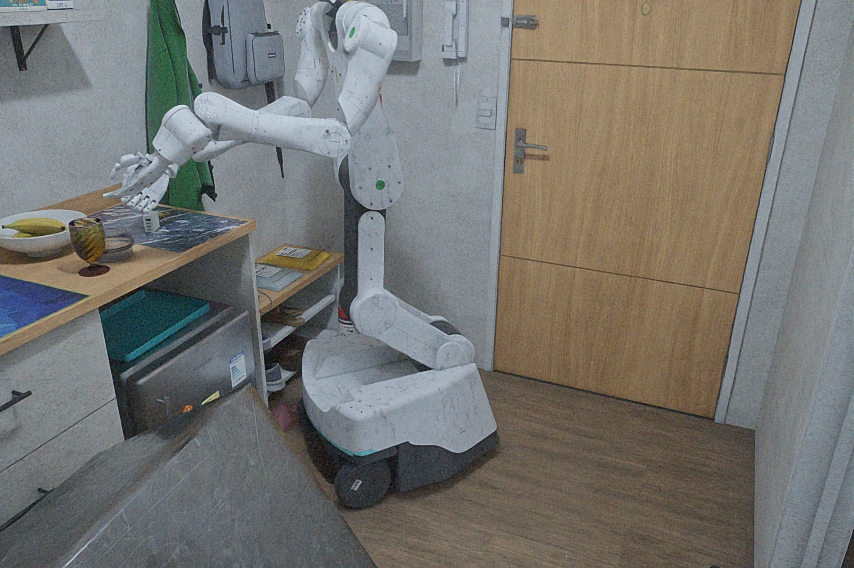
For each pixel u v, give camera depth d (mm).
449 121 2749
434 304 3091
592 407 2843
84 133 2146
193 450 1175
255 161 2951
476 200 2827
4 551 1189
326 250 3176
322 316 3308
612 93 2469
